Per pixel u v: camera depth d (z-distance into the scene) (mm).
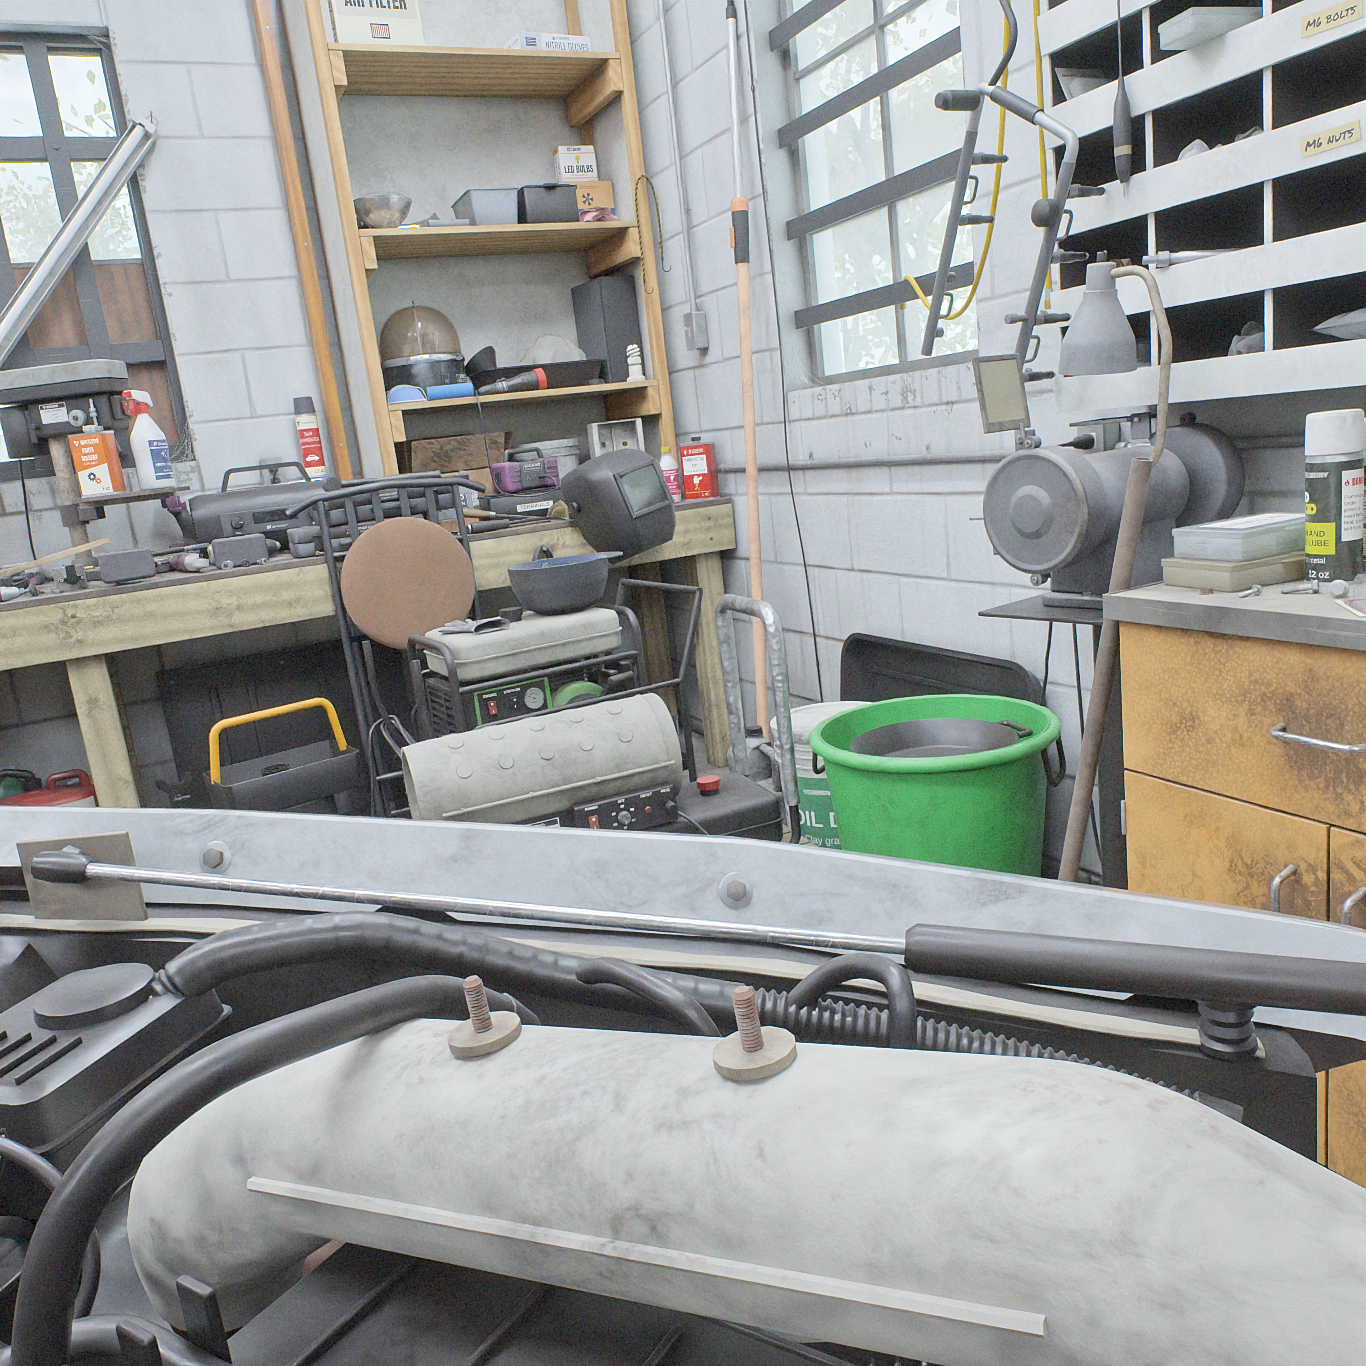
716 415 3554
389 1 3226
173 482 3182
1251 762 1405
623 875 608
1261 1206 227
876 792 2117
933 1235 242
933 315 2079
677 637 4159
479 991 332
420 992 369
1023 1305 232
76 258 3324
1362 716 1261
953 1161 246
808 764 2651
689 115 3343
